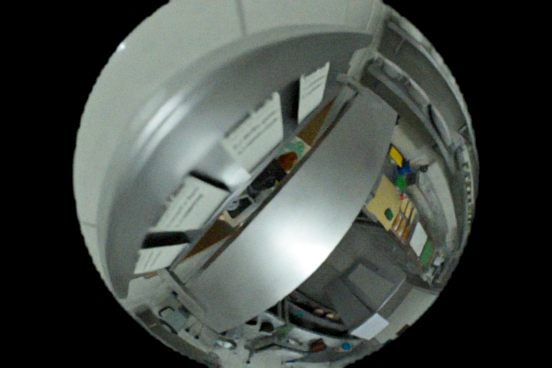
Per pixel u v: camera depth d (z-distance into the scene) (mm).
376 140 179
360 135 181
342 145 177
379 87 584
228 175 166
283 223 151
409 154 728
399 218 705
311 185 162
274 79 65
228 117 62
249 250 143
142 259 69
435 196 582
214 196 132
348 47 89
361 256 1383
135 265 58
